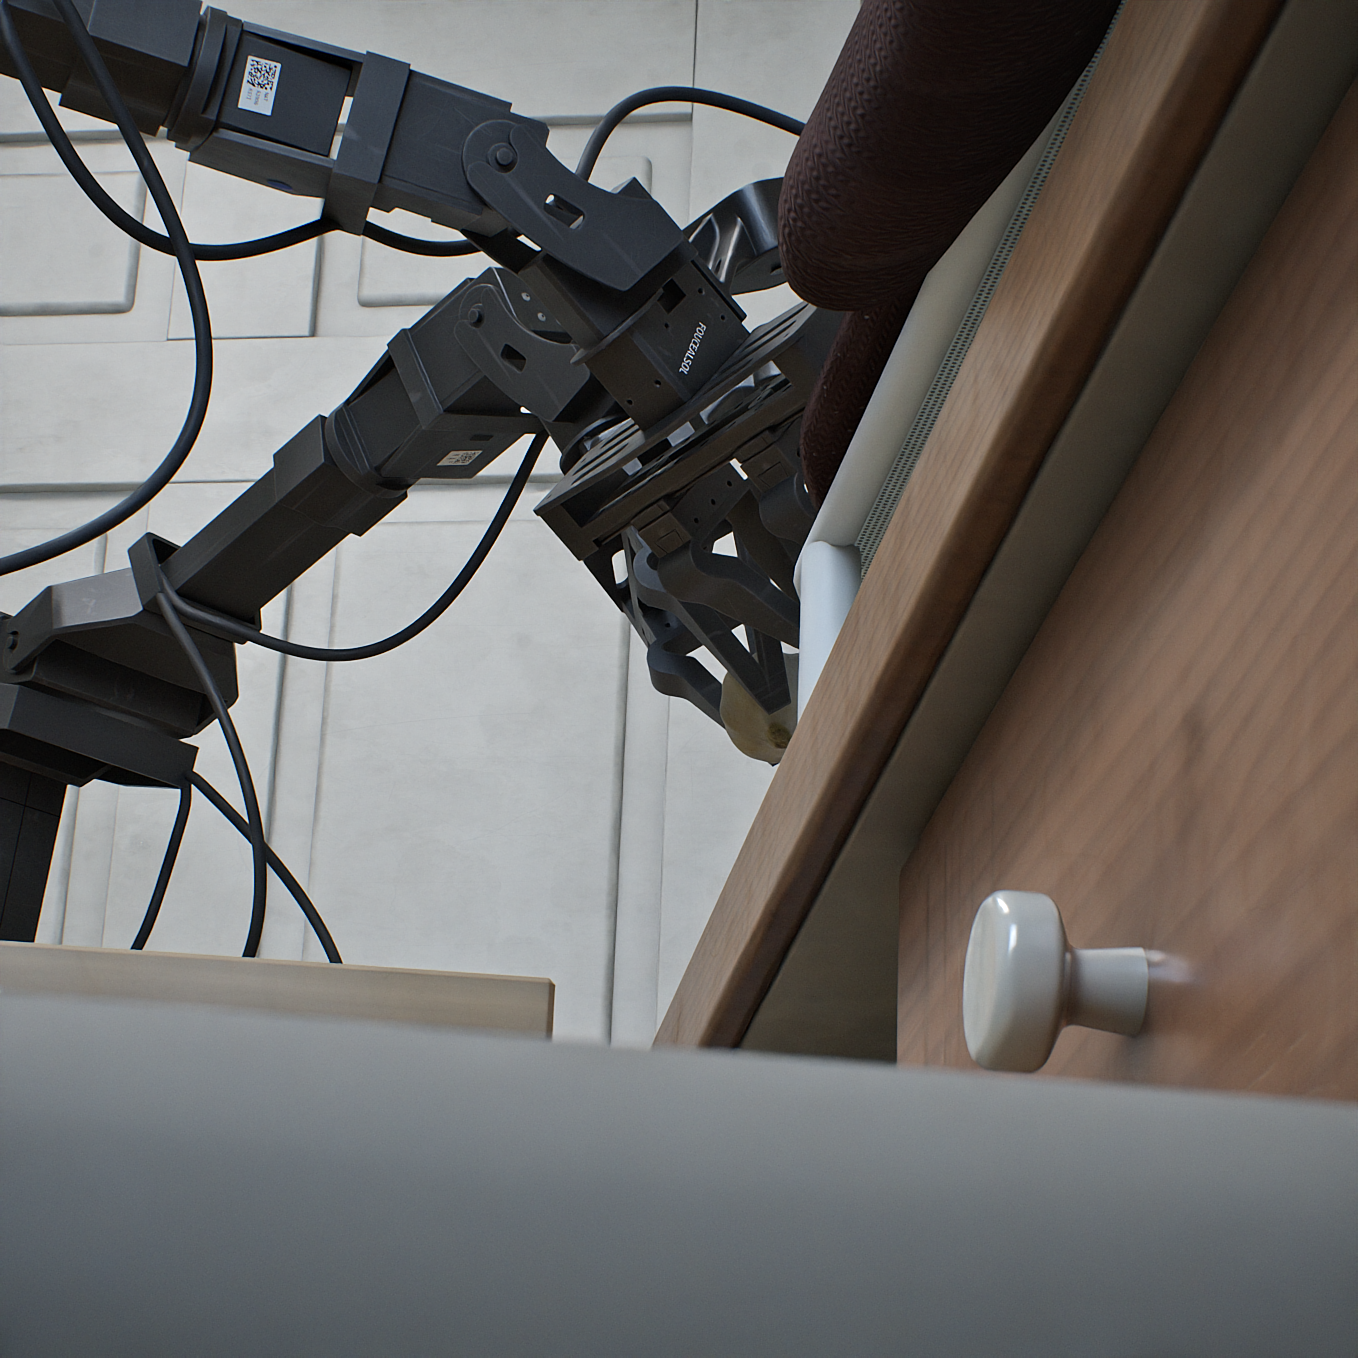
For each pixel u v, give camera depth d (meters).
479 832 2.316
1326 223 0.607
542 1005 0.797
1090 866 0.728
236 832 2.331
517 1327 0.120
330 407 2.453
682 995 1.125
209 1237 0.120
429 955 2.285
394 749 2.347
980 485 0.748
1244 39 0.599
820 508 1.091
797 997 1.040
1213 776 0.644
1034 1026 0.665
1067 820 0.751
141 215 2.542
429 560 2.401
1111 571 0.734
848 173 0.796
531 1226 0.122
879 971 1.017
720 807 2.300
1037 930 0.667
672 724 2.328
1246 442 0.643
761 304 2.448
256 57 1.193
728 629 1.394
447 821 2.322
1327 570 0.588
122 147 2.571
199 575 1.599
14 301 2.520
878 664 0.839
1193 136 0.626
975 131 0.760
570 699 2.348
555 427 1.470
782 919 0.977
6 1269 0.118
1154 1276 0.125
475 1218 0.122
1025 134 0.767
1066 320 0.685
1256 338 0.643
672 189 2.506
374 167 1.193
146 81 1.185
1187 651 0.669
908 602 0.809
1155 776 0.684
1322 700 0.584
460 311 1.488
